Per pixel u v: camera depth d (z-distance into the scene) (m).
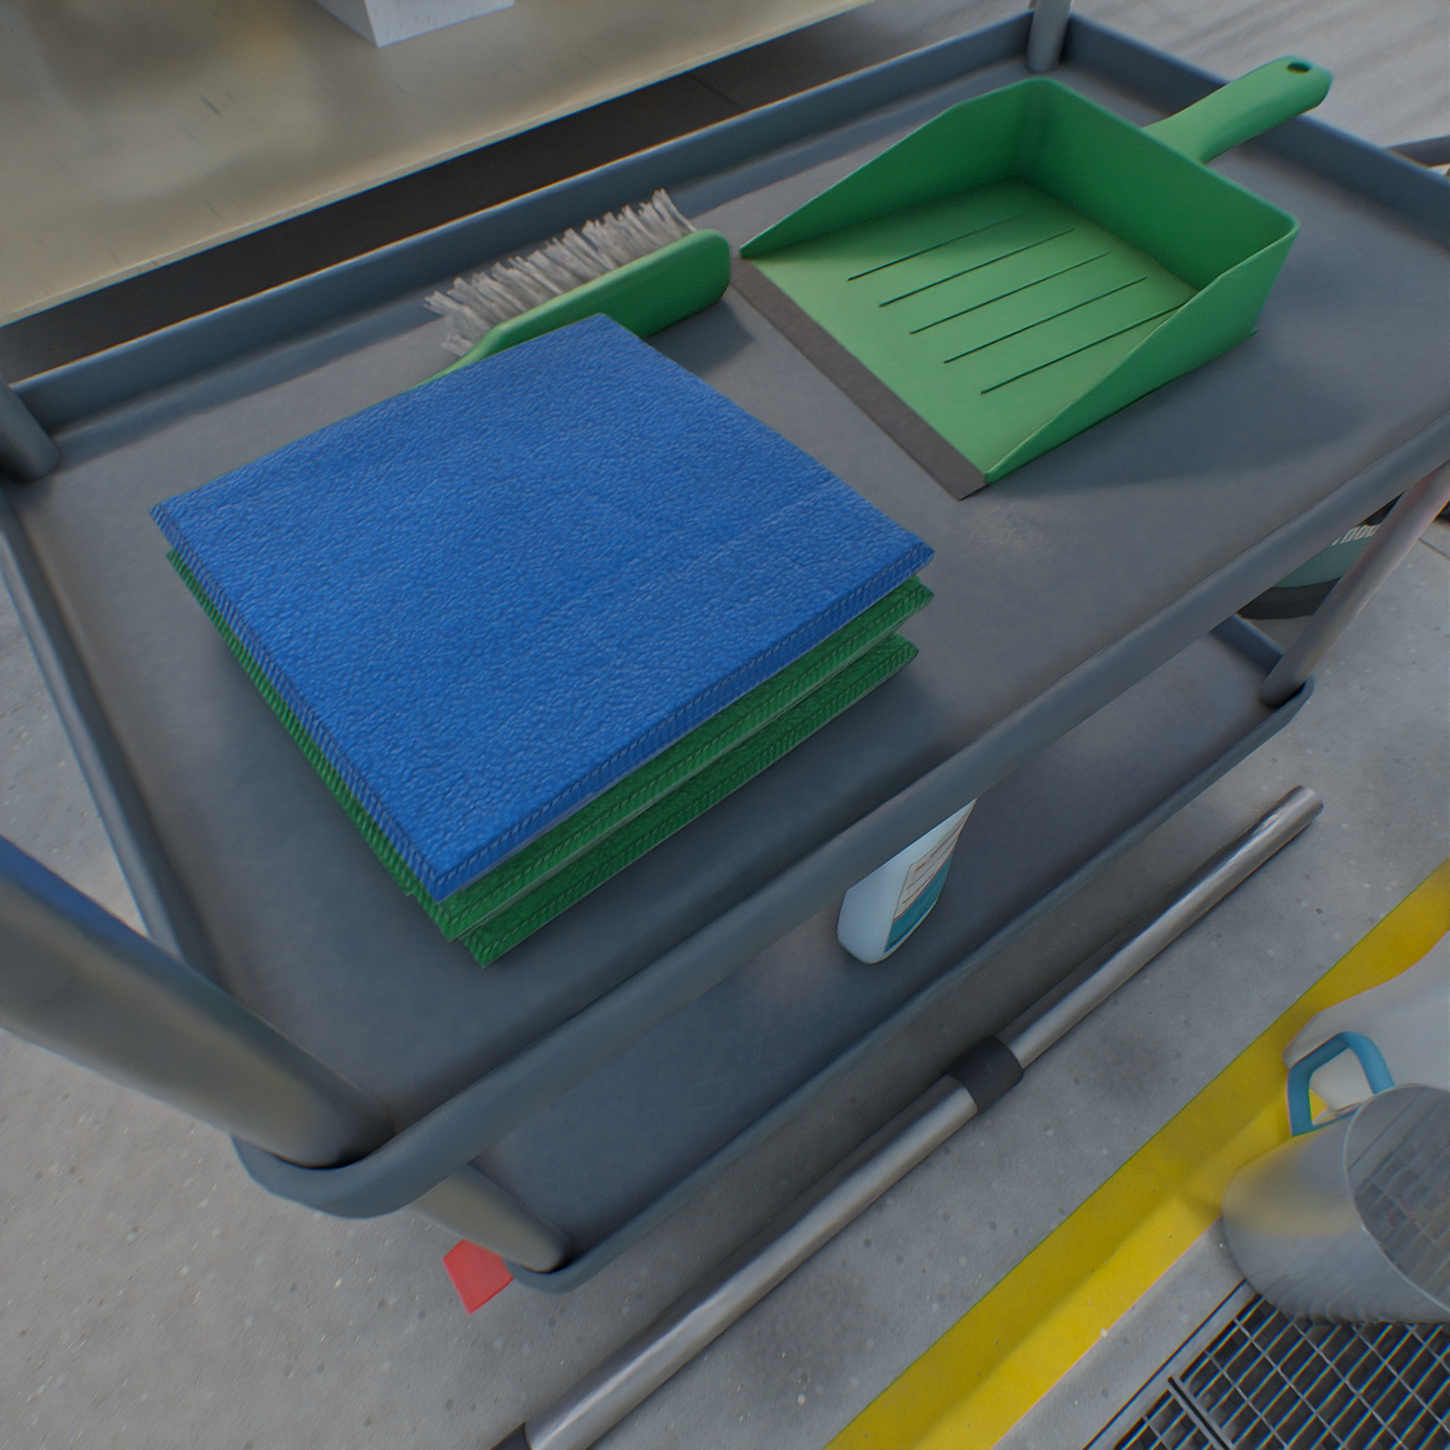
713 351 0.528
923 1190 0.777
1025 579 0.433
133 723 0.396
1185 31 1.940
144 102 1.333
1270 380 0.507
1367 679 1.049
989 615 0.421
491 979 0.334
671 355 0.526
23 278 1.100
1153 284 0.551
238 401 0.510
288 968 0.338
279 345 0.532
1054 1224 0.762
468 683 0.325
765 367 0.519
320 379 0.519
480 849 0.290
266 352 0.530
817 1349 0.719
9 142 1.276
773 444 0.386
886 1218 0.766
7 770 1.011
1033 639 0.414
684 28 1.438
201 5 1.511
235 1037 0.212
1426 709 1.027
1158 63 0.658
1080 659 0.407
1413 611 1.101
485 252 0.569
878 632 0.350
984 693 0.398
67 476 0.480
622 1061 0.670
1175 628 0.390
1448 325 0.530
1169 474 0.469
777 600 0.343
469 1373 0.714
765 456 0.381
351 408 0.505
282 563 0.354
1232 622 0.847
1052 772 0.793
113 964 0.172
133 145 1.267
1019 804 0.777
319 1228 0.768
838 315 0.540
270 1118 0.237
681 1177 0.604
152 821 0.366
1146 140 0.533
